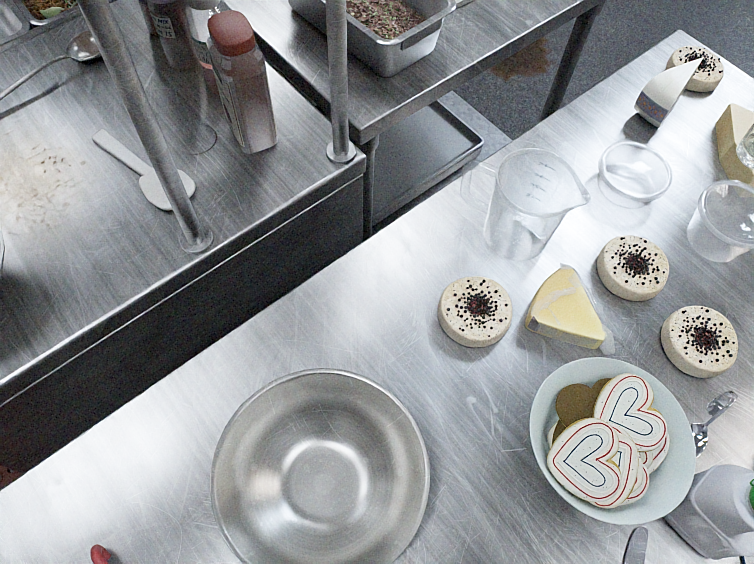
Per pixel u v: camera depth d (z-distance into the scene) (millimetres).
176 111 959
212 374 786
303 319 830
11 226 841
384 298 850
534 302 817
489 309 812
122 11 1079
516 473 737
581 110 1047
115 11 1078
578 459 660
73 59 989
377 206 1610
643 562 685
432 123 1766
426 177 1663
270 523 681
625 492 648
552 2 1132
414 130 1750
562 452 666
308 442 743
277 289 1046
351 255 883
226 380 783
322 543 677
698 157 1004
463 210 931
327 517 703
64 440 923
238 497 675
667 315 852
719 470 636
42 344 755
